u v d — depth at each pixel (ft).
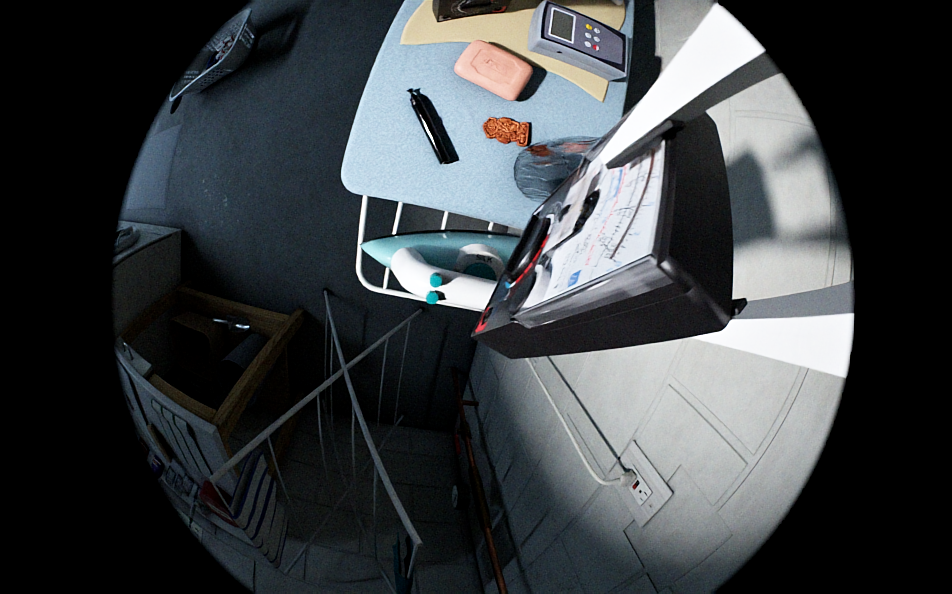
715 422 0.900
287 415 1.767
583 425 1.812
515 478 2.534
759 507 0.466
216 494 1.487
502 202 1.309
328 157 3.511
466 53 0.989
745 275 0.886
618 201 0.308
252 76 2.674
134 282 1.790
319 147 3.433
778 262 0.709
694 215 0.195
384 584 2.140
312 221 3.749
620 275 0.212
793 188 0.588
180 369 3.557
